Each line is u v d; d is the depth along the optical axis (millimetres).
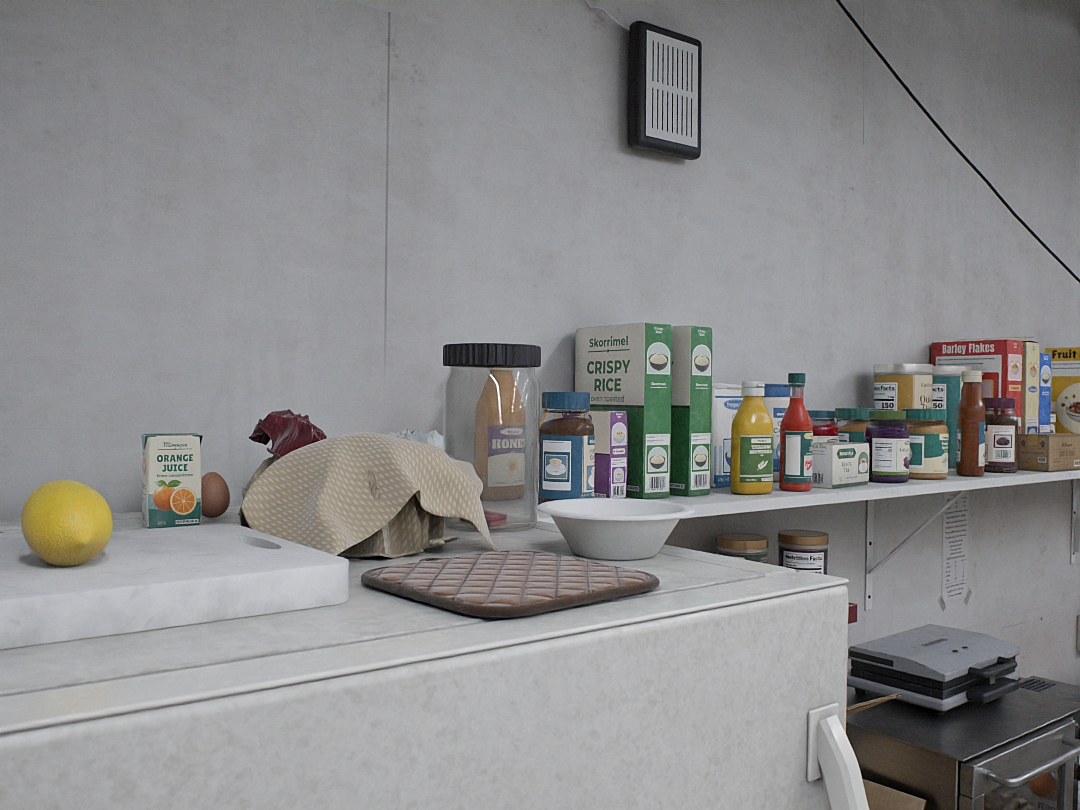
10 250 1136
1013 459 2075
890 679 1836
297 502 870
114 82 1204
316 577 668
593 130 1680
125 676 505
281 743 497
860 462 1746
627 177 1729
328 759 513
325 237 1381
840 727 762
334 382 1393
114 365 1210
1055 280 2730
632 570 770
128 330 1220
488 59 1545
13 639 547
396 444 890
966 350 2243
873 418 1827
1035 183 2652
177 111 1252
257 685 492
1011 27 2566
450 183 1506
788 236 2003
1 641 543
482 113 1540
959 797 1571
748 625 716
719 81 1872
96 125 1192
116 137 1207
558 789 609
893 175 2232
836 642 782
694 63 1764
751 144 1930
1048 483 2720
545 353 1623
